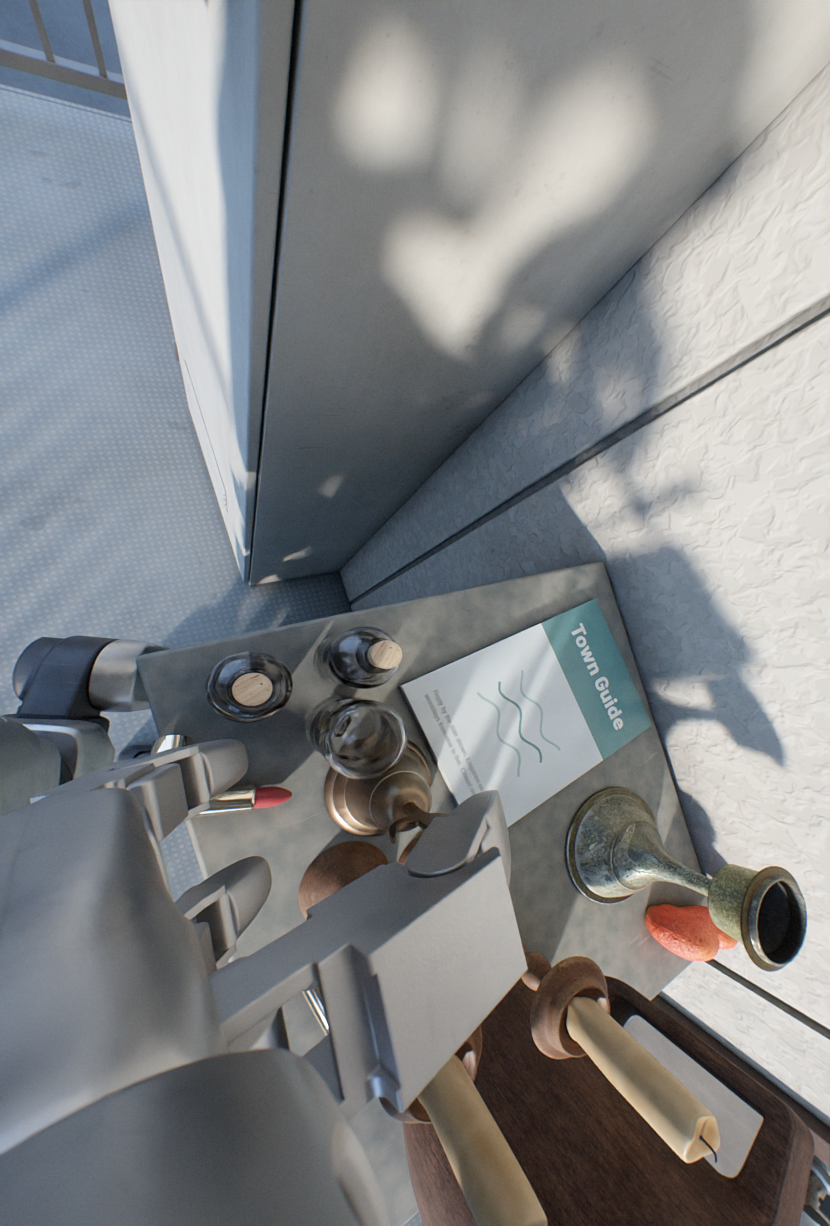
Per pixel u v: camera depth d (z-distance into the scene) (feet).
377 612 0.992
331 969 0.213
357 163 0.673
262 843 0.831
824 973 1.106
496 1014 0.751
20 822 0.249
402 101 0.609
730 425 0.957
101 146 3.801
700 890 0.942
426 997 0.225
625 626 1.359
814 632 0.925
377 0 0.507
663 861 1.027
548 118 0.675
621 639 1.310
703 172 0.833
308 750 0.889
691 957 1.094
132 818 0.258
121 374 3.626
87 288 3.606
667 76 0.656
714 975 1.430
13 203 3.466
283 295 0.883
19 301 3.394
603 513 1.316
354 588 3.890
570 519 1.437
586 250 0.956
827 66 0.699
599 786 1.197
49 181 3.594
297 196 0.701
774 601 0.975
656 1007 0.749
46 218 3.549
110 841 0.224
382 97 0.599
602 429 1.240
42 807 0.273
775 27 0.627
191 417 3.812
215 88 0.703
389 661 0.642
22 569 3.180
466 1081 0.439
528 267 0.964
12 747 0.761
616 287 1.094
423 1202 0.631
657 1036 1.912
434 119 0.640
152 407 3.692
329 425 1.436
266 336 0.991
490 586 1.135
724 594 1.067
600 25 0.578
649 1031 1.954
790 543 0.919
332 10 0.506
